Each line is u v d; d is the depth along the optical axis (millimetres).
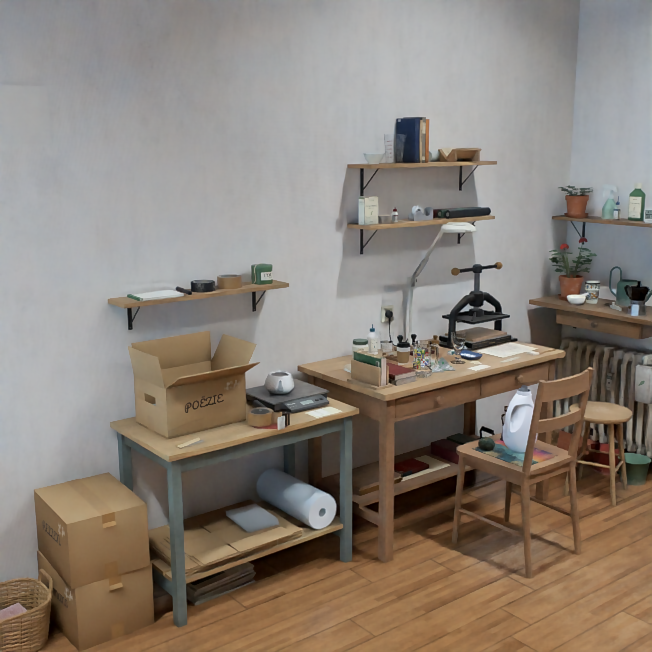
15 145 3125
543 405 4359
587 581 3641
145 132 3423
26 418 3317
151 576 3292
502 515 4274
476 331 4508
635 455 4743
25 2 3067
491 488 4603
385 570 3735
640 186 4689
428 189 4428
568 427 5186
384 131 4183
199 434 3356
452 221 4332
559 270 4997
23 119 3127
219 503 3942
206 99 3565
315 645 3188
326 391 3767
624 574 3699
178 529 3230
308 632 3271
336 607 3443
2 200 3128
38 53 3122
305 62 3836
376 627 3303
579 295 4855
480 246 4743
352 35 3970
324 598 3511
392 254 4349
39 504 3305
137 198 3448
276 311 3962
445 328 4678
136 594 3264
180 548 3250
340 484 3749
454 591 3562
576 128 5044
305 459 4217
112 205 3388
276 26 3714
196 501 3863
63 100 3204
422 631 3275
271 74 3737
